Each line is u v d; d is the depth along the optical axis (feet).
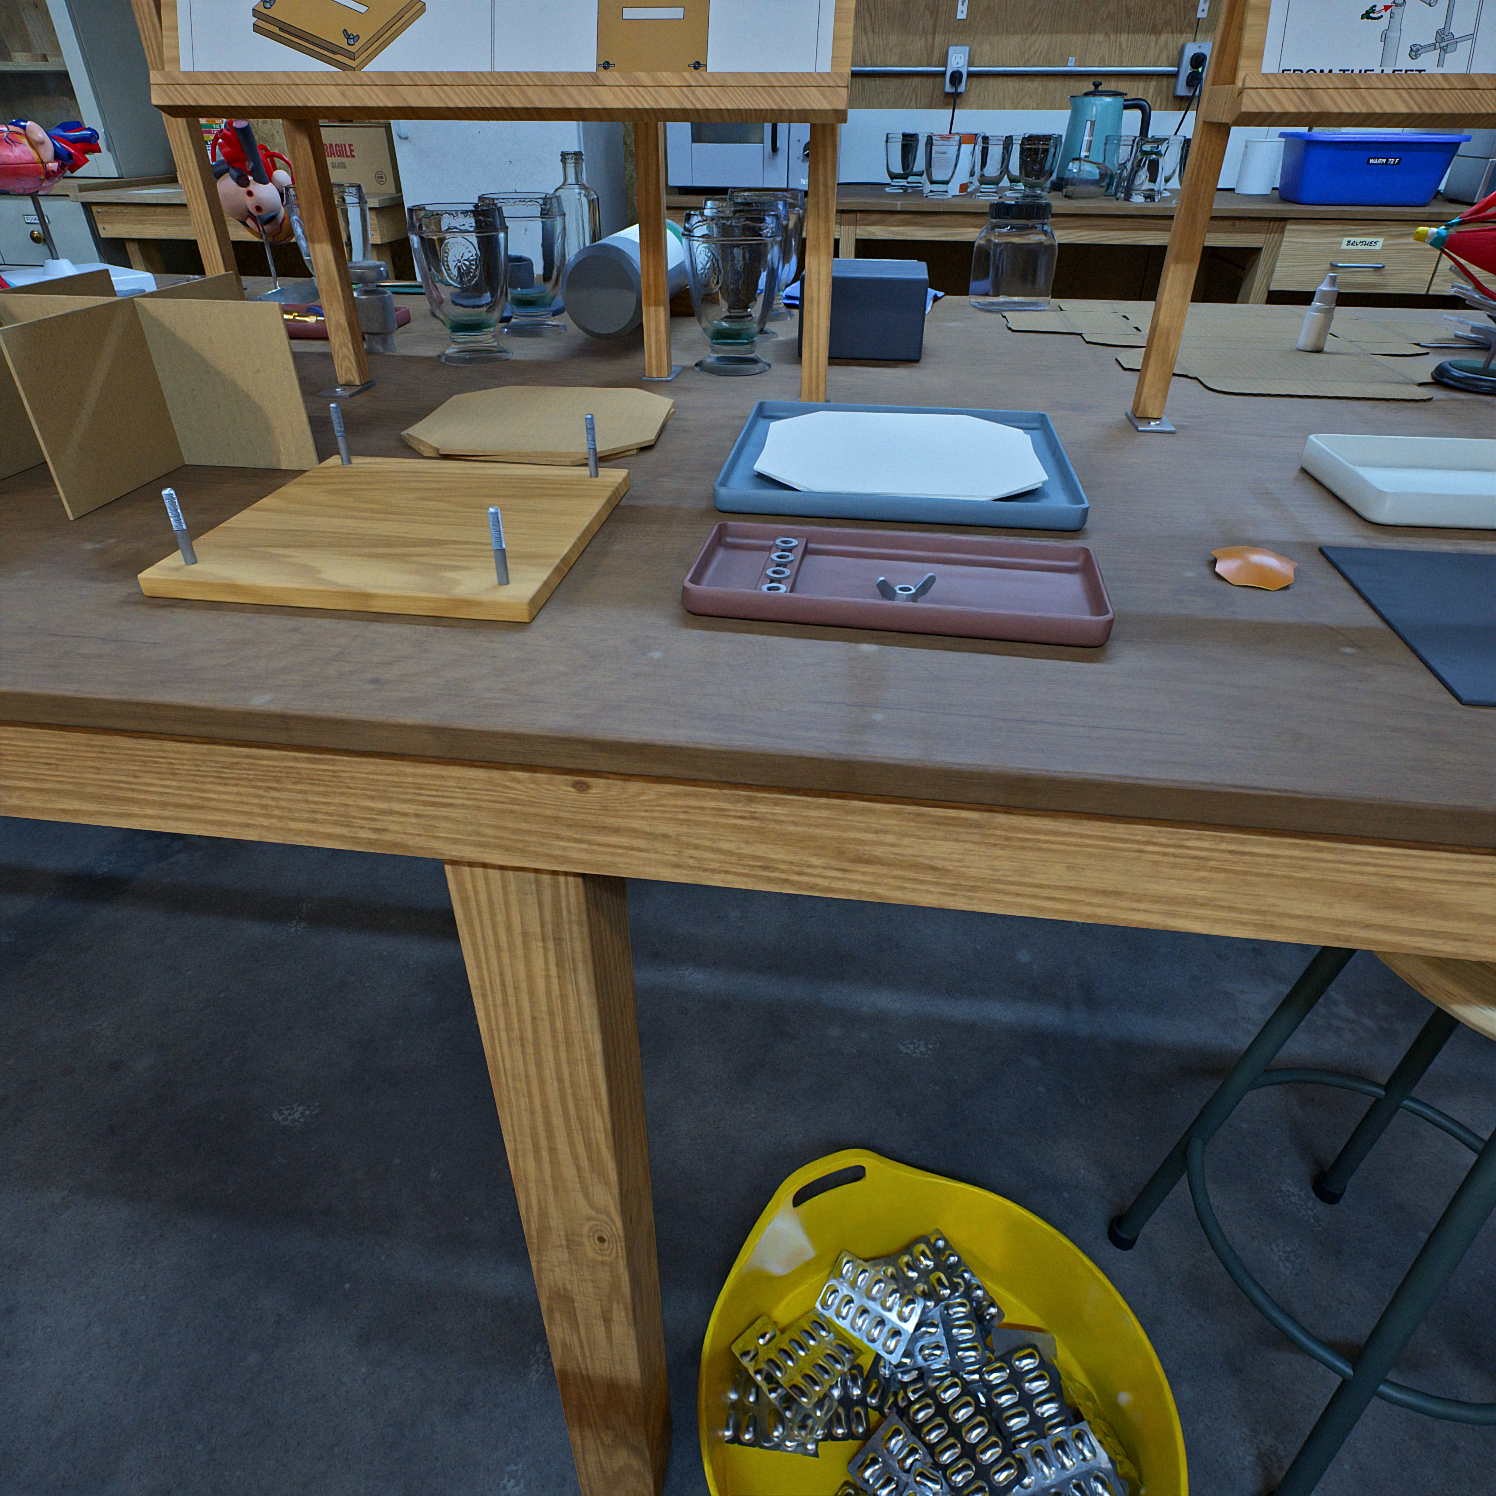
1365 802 1.139
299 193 2.475
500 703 1.305
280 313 1.945
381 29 1.980
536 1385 3.223
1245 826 1.180
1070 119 8.227
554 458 2.167
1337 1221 3.712
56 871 5.364
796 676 1.371
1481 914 1.241
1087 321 3.607
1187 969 4.795
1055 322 3.588
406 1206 3.744
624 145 9.547
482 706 1.298
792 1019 4.520
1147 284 9.322
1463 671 1.372
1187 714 1.290
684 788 1.308
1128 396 2.712
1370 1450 3.079
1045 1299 3.344
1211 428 2.444
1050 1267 3.291
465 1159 3.912
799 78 1.861
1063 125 8.695
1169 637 1.478
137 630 1.480
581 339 3.333
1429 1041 3.086
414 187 8.143
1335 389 2.750
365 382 2.753
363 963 4.801
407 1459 3.045
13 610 1.536
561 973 1.621
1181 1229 3.683
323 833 1.450
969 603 1.545
